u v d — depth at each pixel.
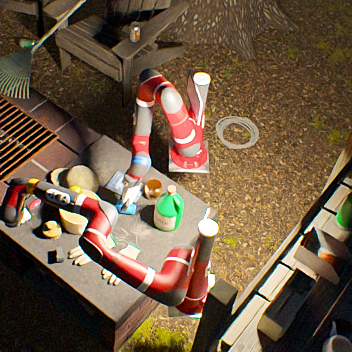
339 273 2.817
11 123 3.766
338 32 5.119
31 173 3.325
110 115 4.313
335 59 4.911
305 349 2.579
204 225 2.473
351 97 4.657
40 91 4.391
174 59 4.732
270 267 2.419
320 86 4.700
